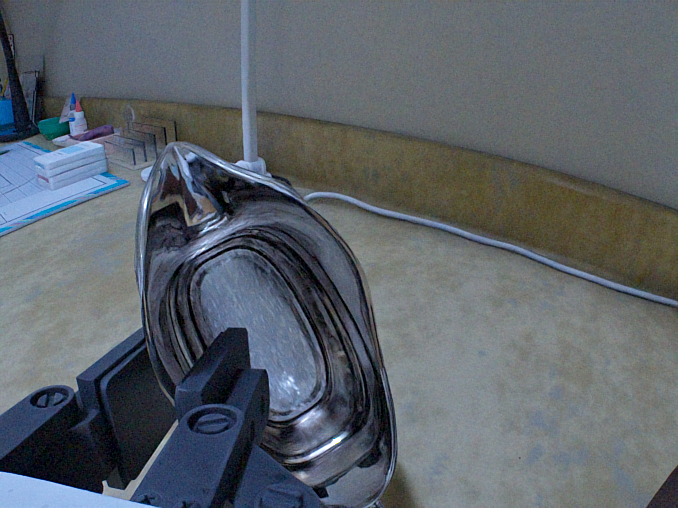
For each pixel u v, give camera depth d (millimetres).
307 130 484
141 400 93
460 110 389
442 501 165
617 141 310
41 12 834
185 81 604
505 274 345
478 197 396
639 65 271
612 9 264
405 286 323
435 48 374
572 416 206
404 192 444
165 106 629
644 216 303
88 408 77
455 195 410
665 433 187
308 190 498
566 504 157
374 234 403
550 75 322
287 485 56
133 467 84
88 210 435
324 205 463
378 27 397
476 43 349
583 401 215
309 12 433
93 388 75
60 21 788
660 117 277
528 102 346
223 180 82
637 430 191
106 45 702
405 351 257
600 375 234
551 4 292
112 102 728
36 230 387
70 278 309
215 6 506
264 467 63
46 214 414
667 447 179
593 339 267
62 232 384
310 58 461
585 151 332
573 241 355
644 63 268
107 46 701
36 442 58
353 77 441
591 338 268
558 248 367
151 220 72
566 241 359
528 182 360
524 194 367
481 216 403
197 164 82
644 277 322
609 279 341
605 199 321
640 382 225
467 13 340
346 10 408
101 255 345
